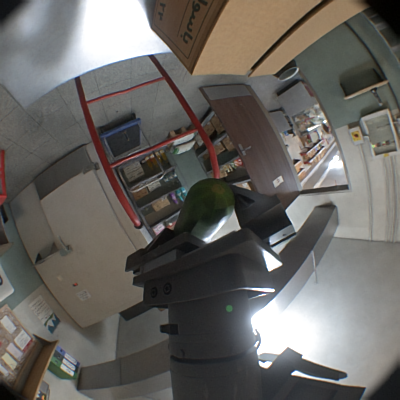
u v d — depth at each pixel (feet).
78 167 4.620
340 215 4.958
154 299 0.280
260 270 0.272
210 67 0.394
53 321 2.905
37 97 0.340
